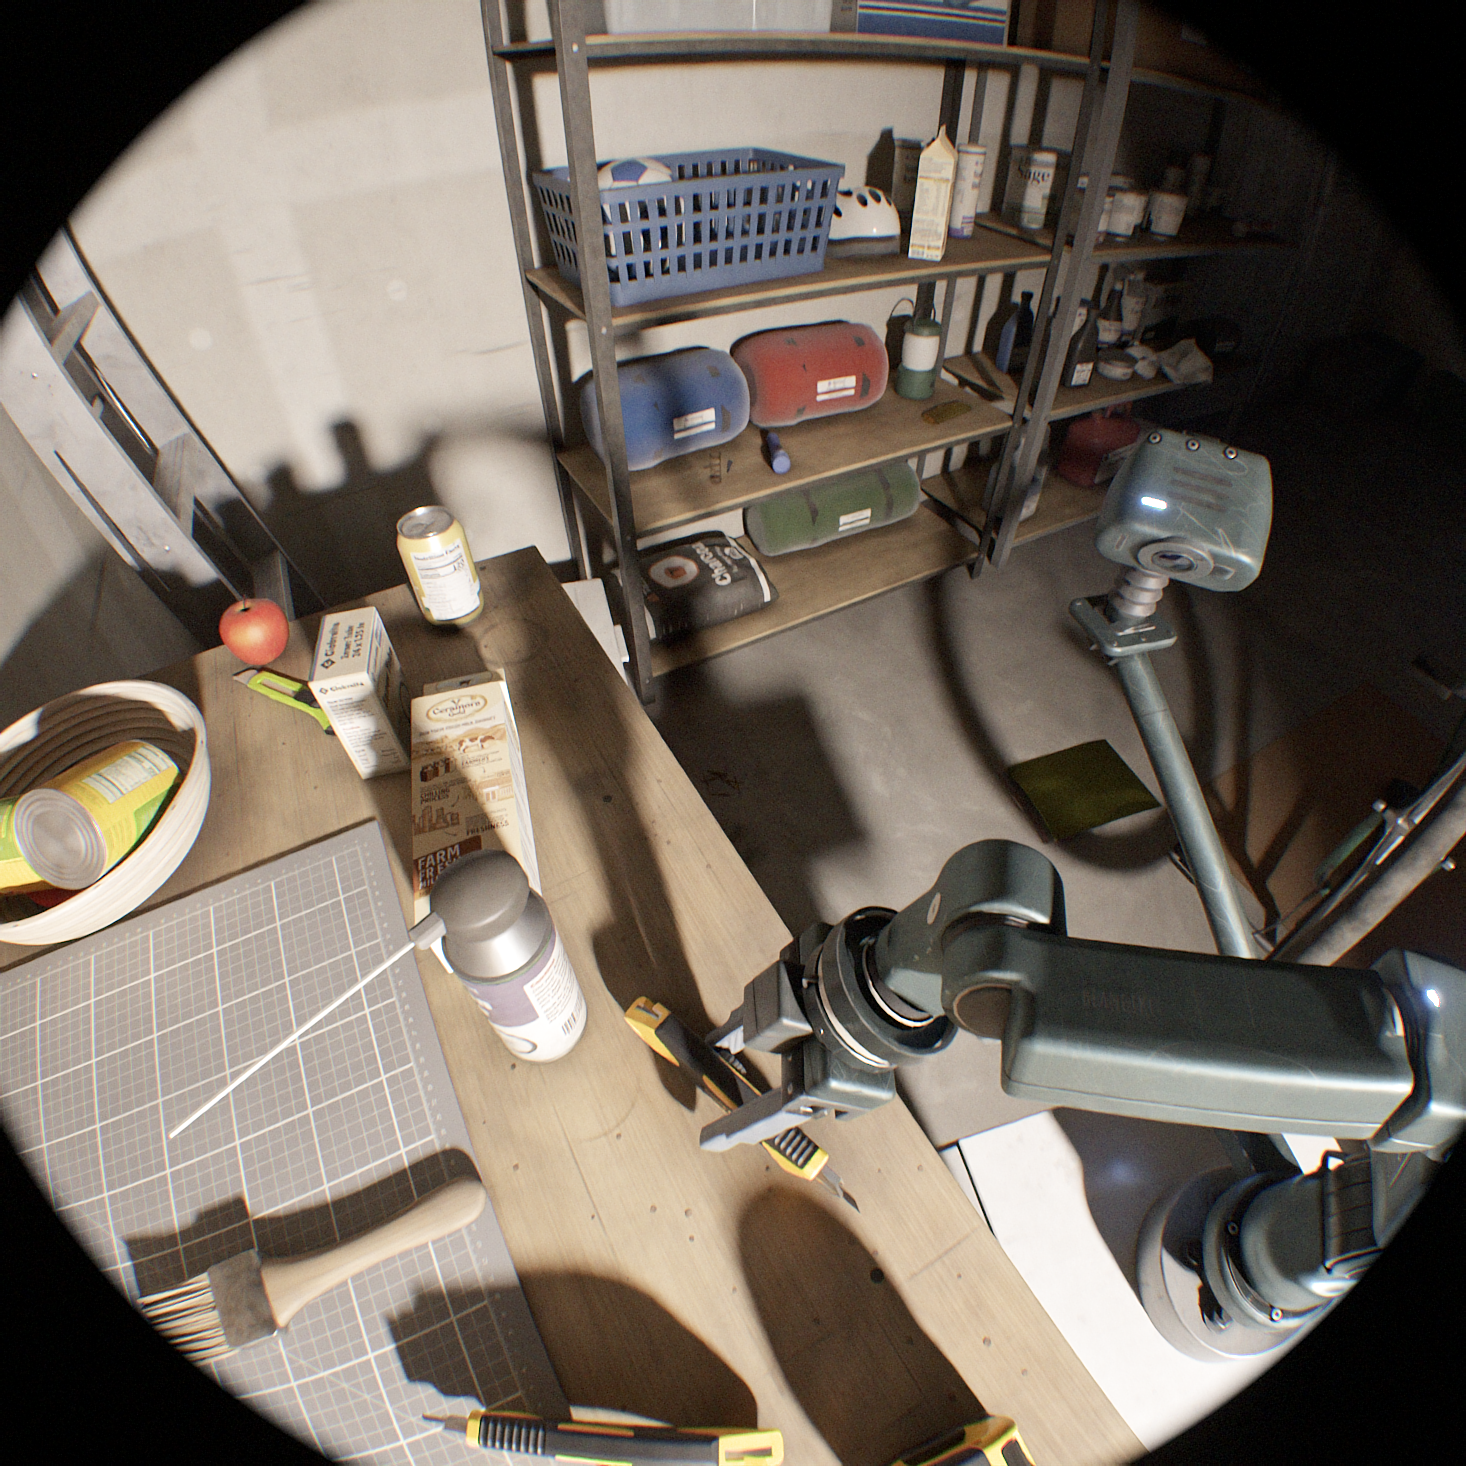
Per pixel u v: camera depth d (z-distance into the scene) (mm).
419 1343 342
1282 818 1656
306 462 1548
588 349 1709
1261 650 2086
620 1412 327
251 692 690
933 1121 1232
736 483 1693
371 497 1676
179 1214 376
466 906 337
